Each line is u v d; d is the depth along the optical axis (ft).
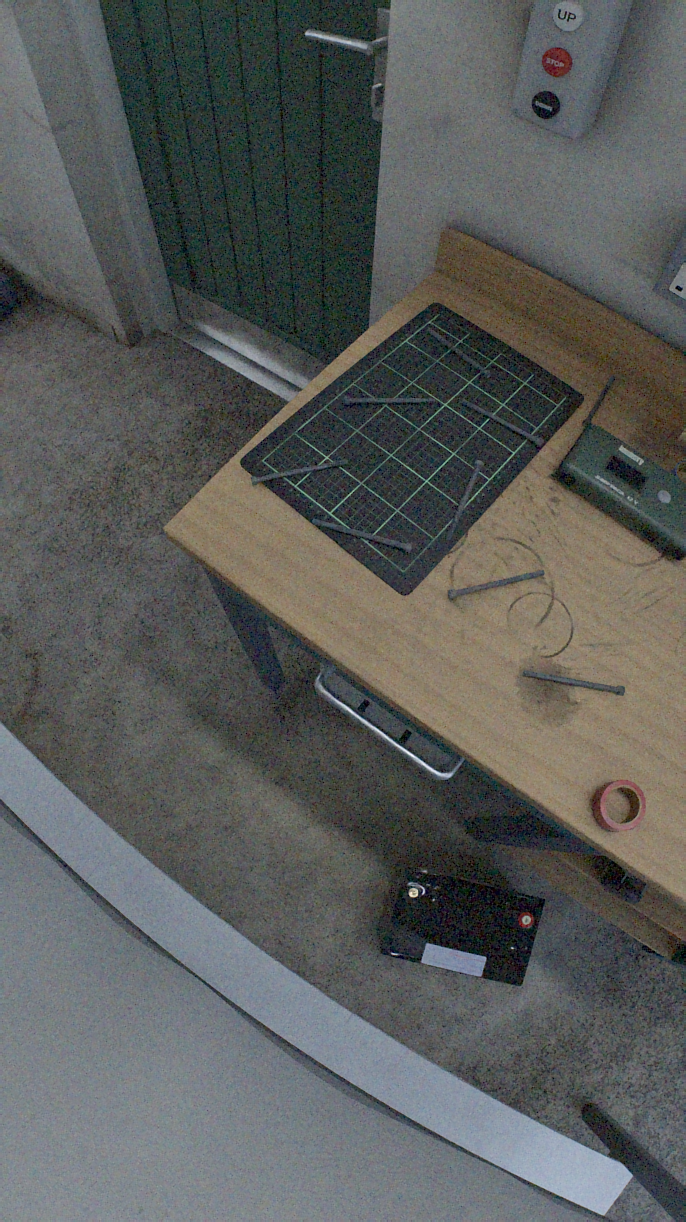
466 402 2.264
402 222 2.597
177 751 4.290
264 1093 1.230
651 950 3.641
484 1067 3.483
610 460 2.089
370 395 2.283
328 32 2.280
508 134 1.924
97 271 4.815
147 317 5.639
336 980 3.717
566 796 1.754
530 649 1.931
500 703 1.862
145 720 4.366
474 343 2.412
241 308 5.039
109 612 4.675
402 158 2.292
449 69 1.820
